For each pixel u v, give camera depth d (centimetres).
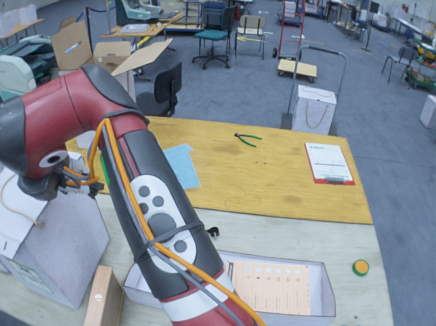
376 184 251.4
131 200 28.1
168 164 34.0
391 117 358.3
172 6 578.3
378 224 213.8
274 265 99.8
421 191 244.6
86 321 66.4
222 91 378.7
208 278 26.4
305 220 120.9
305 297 89.5
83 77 32.6
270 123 322.6
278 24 730.4
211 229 112.1
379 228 210.5
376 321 82.7
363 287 94.4
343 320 84.7
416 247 193.3
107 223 115.0
